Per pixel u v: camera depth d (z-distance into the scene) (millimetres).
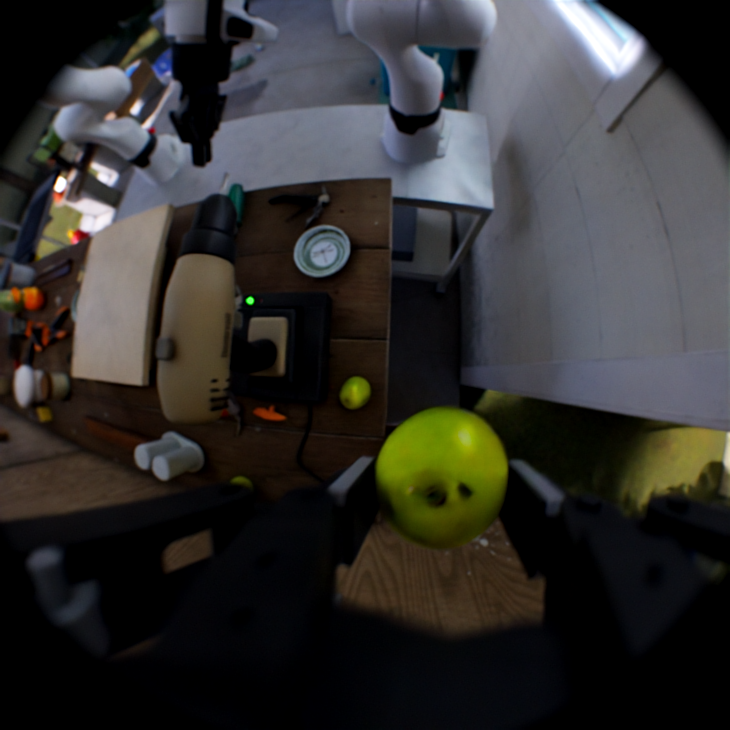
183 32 125
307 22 1602
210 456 427
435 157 554
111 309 405
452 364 1248
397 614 204
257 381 359
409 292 1292
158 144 556
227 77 201
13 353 511
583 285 384
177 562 233
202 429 432
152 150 541
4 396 558
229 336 211
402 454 69
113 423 460
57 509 232
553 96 343
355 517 60
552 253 471
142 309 393
